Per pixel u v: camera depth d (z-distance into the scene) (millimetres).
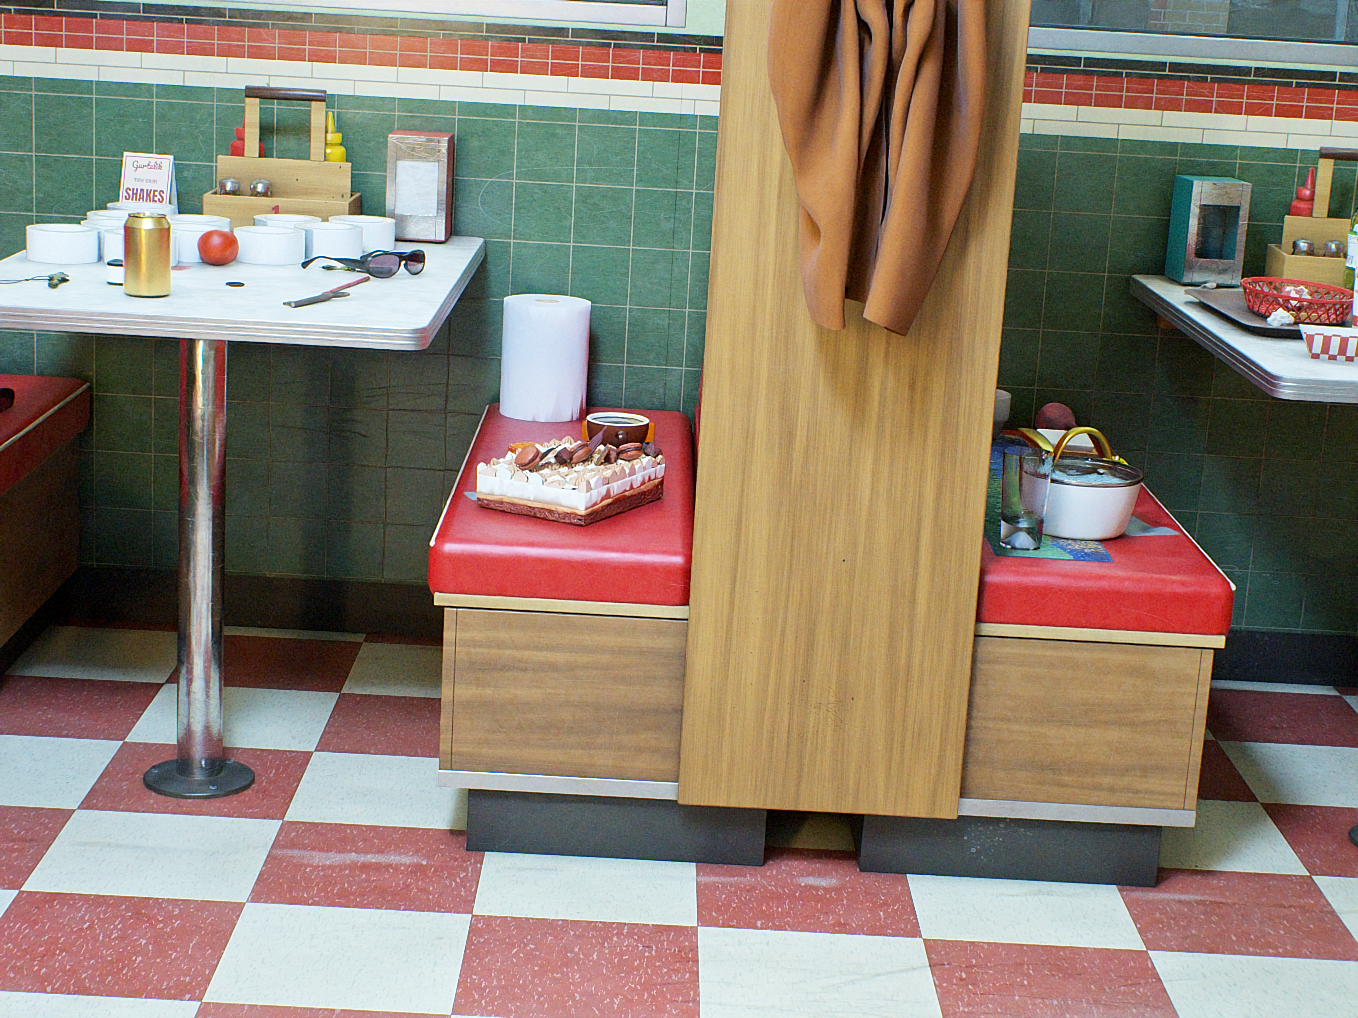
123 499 4303
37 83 4127
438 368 4244
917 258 2969
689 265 4199
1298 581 4333
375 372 4246
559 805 3325
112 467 4289
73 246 3556
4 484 3689
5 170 4162
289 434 4273
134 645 4207
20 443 3774
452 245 4044
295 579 4336
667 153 4152
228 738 3750
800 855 3396
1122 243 4188
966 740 3290
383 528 4314
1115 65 4114
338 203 3979
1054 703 3277
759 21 3036
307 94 4010
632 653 3261
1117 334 4226
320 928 3051
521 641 3258
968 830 3332
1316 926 3245
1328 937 3210
